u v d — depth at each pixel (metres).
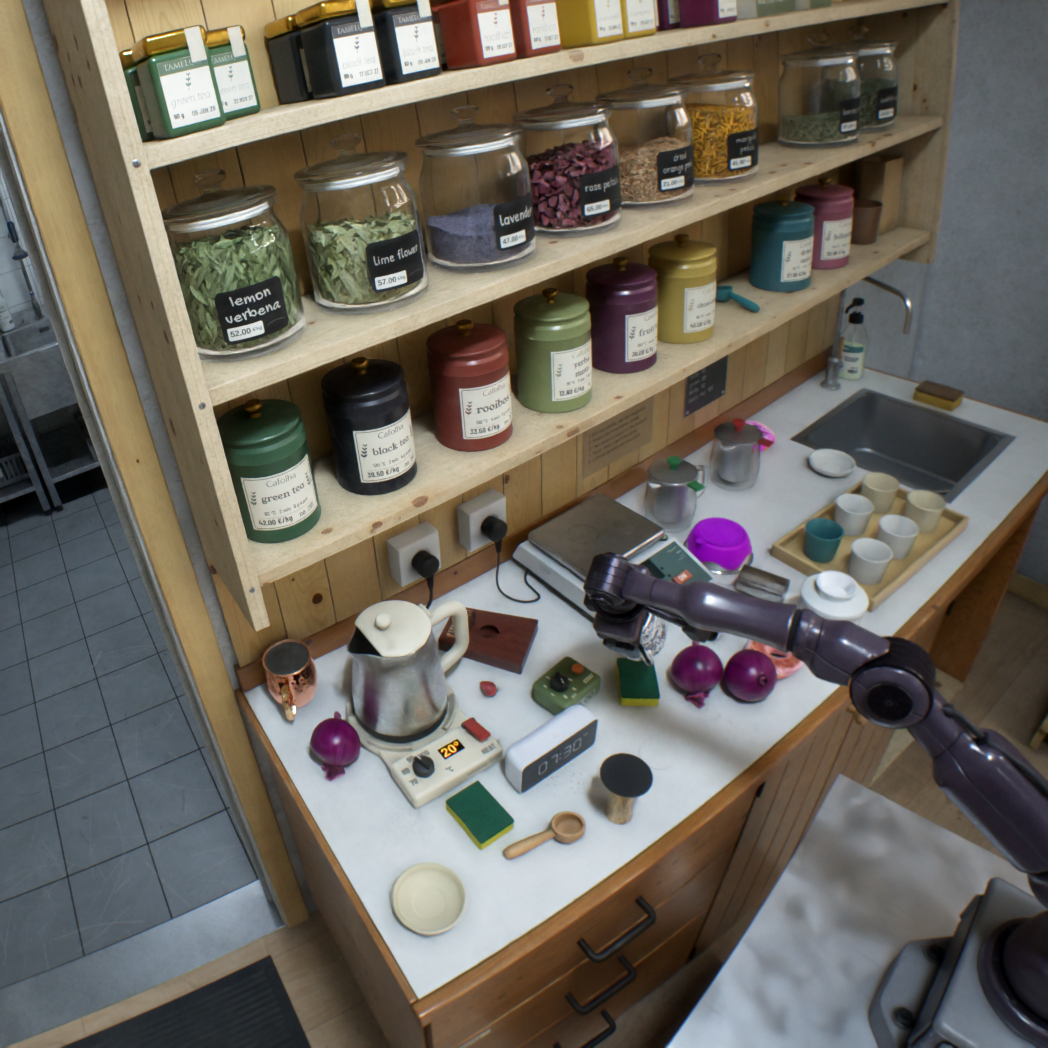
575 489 1.297
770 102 1.179
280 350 0.795
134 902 1.653
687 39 0.820
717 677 0.866
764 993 0.629
